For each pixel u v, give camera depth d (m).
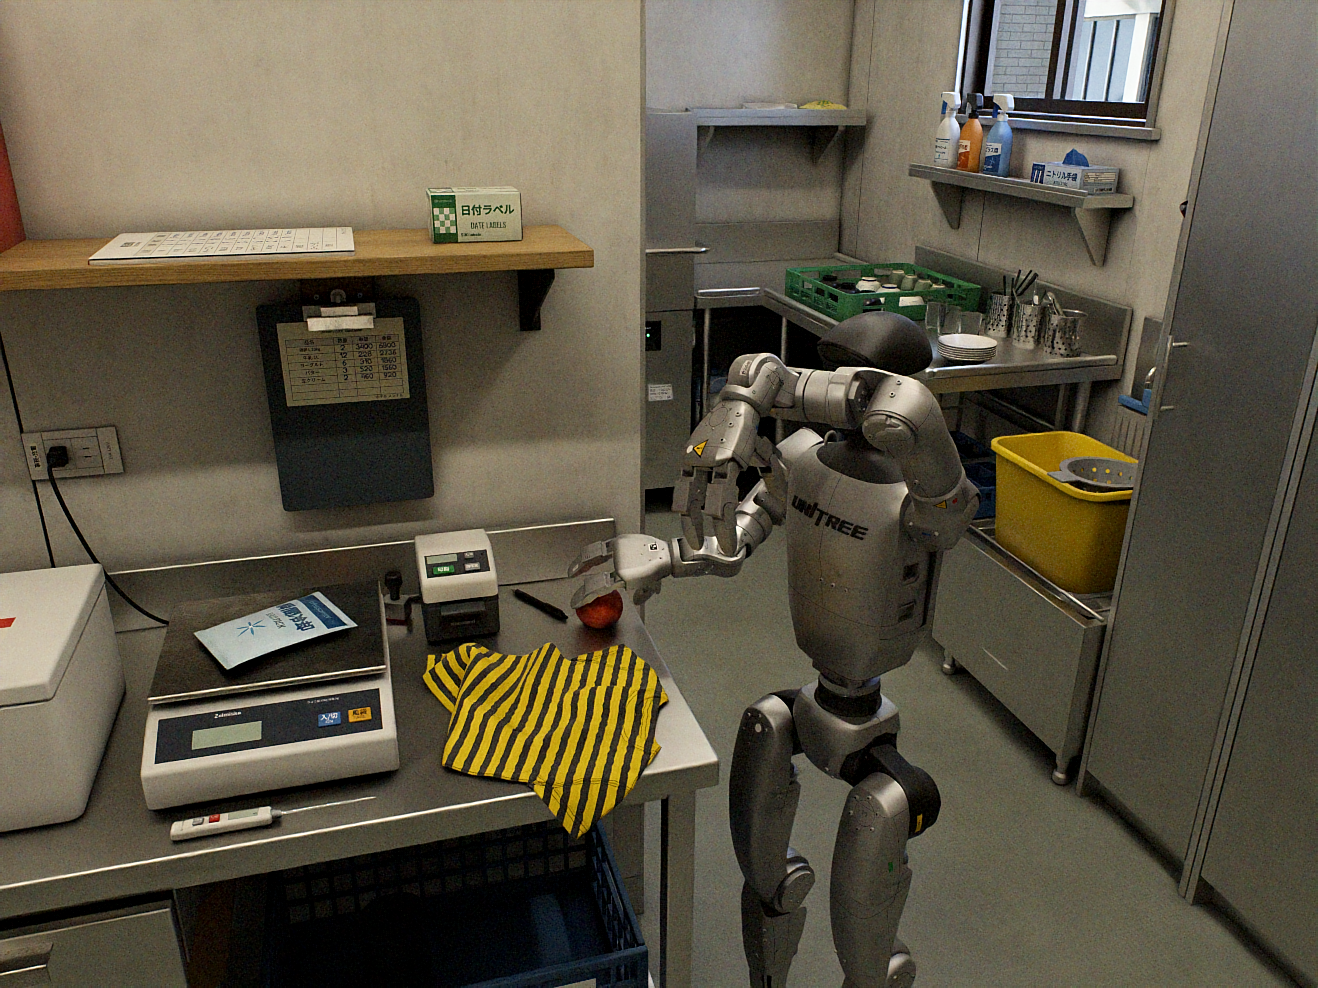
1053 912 2.143
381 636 1.356
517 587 1.727
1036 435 2.711
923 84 3.764
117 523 1.550
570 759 1.289
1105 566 2.439
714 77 4.146
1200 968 2.012
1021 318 3.307
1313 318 1.750
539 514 1.741
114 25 1.326
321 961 1.736
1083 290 3.046
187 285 1.460
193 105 1.383
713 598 3.408
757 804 1.584
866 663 1.373
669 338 3.775
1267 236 1.822
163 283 1.231
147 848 1.141
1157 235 2.745
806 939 2.069
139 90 1.359
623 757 1.291
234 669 1.277
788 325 3.771
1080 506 2.366
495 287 1.584
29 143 1.345
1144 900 2.177
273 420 1.525
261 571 1.605
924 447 1.127
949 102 3.458
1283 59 1.757
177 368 1.495
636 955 1.512
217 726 1.220
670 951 1.434
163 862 1.127
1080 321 2.889
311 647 1.328
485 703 1.371
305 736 1.223
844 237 4.486
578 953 1.758
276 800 1.218
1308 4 1.702
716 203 4.334
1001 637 2.650
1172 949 2.055
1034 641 2.515
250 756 1.197
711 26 4.072
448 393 1.622
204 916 1.563
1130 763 2.301
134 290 1.443
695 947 2.047
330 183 1.465
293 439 1.543
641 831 2.050
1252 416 1.891
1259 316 1.855
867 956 1.461
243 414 1.545
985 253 3.499
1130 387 2.898
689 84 4.128
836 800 2.466
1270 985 1.976
